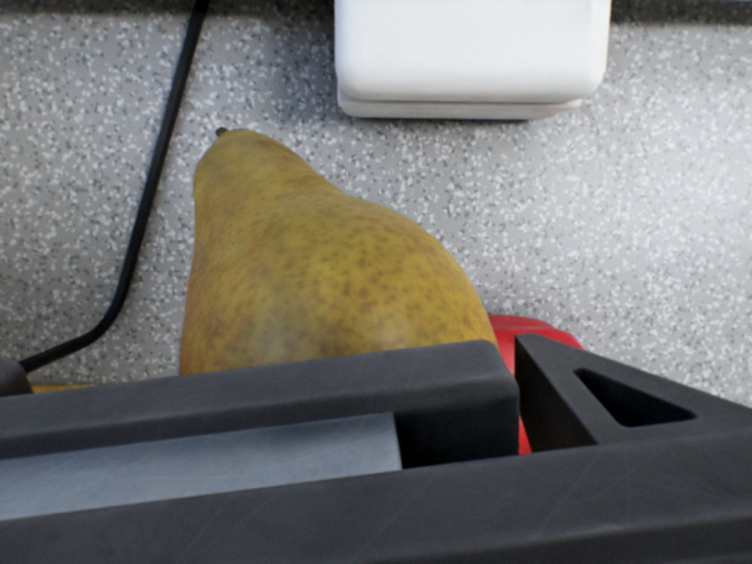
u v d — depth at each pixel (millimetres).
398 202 288
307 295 83
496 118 269
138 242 281
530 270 295
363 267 86
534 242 293
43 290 290
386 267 87
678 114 284
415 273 88
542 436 94
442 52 205
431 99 224
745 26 279
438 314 86
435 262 94
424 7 203
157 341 296
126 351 296
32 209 283
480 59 206
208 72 275
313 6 272
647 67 280
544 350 97
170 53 273
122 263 289
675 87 282
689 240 295
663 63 280
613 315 300
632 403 83
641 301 299
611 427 73
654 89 282
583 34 206
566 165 287
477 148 284
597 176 288
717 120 285
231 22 272
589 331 301
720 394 309
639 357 304
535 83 211
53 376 297
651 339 303
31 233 285
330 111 280
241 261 94
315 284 84
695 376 307
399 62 206
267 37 273
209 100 277
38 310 291
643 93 282
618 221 292
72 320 293
